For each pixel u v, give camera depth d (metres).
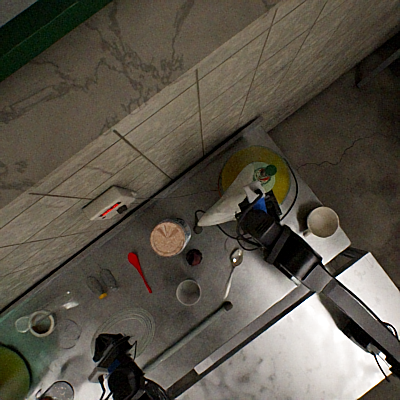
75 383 1.257
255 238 0.637
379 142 2.181
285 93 1.231
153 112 0.509
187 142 0.849
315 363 1.245
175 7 0.410
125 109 0.402
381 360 1.246
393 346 0.694
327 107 2.195
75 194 0.605
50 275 1.277
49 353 1.264
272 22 0.513
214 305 1.275
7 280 0.851
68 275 1.281
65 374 1.259
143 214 1.295
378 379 1.242
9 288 0.960
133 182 0.836
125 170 0.689
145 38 0.408
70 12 0.382
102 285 1.279
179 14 0.409
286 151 2.177
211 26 0.409
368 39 1.475
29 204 0.498
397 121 2.190
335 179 2.167
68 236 0.879
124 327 1.270
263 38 0.549
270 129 2.139
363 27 1.111
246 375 1.242
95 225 0.999
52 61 0.406
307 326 1.253
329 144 2.180
